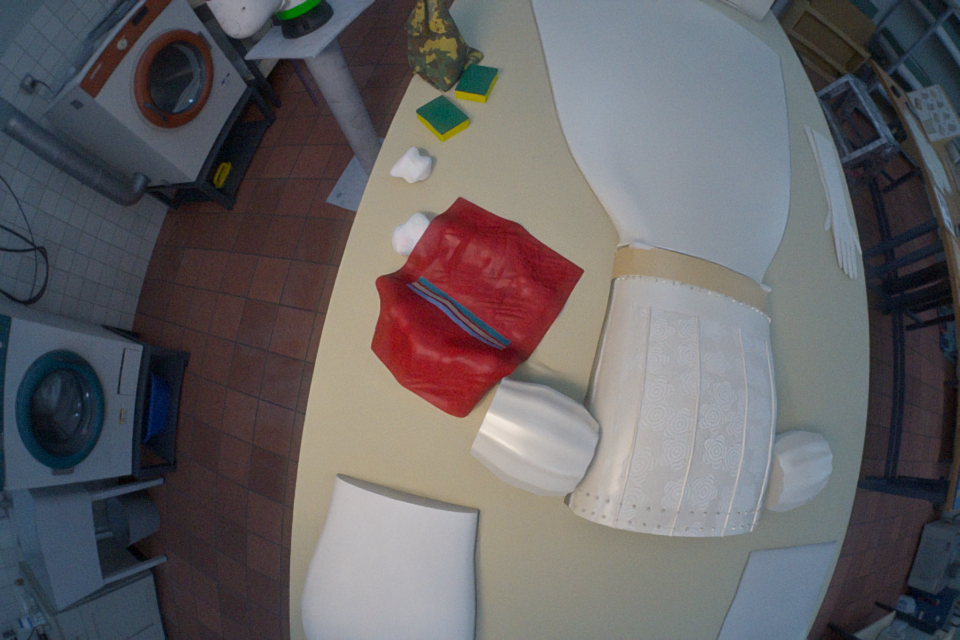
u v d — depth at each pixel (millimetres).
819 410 463
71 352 640
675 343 397
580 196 509
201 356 1346
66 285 836
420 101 537
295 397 1323
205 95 957
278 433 1304
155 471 1113
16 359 381
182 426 1302
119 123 621
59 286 788
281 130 1505
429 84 543
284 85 1560
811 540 430
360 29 1619
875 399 1299
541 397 391
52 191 601
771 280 494
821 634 1097
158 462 1274
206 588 1188
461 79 518
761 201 510
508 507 452
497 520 450
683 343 396
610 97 534
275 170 1468
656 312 418
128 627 786
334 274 1389
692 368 382
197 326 1365
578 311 486
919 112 633
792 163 531
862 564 1152
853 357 475
